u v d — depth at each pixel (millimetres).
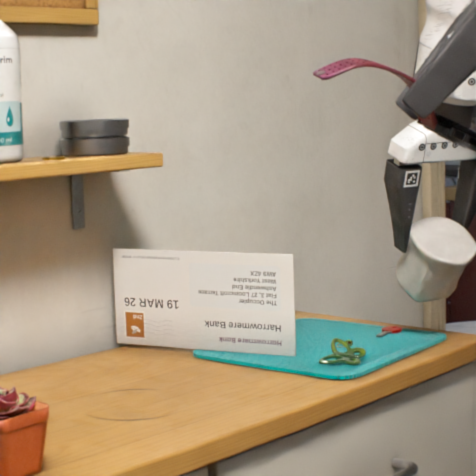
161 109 1279
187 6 1301
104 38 1205
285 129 1454
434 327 1742
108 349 1238
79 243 1197
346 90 1552
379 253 1638
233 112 1374
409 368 1082
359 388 1017
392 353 1125
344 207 1563
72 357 1198
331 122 1529
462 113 1090
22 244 1137
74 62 1175
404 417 1098
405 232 1136
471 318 2951
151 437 875
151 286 1188
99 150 1101
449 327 2416
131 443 859
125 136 1133
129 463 809
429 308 1734
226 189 1373
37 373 1099
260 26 1404
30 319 1151
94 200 1210
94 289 1217
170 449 842
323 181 1523
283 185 1457
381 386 1044
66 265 1185
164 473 826
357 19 1563
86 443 861
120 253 1199
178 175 1307
